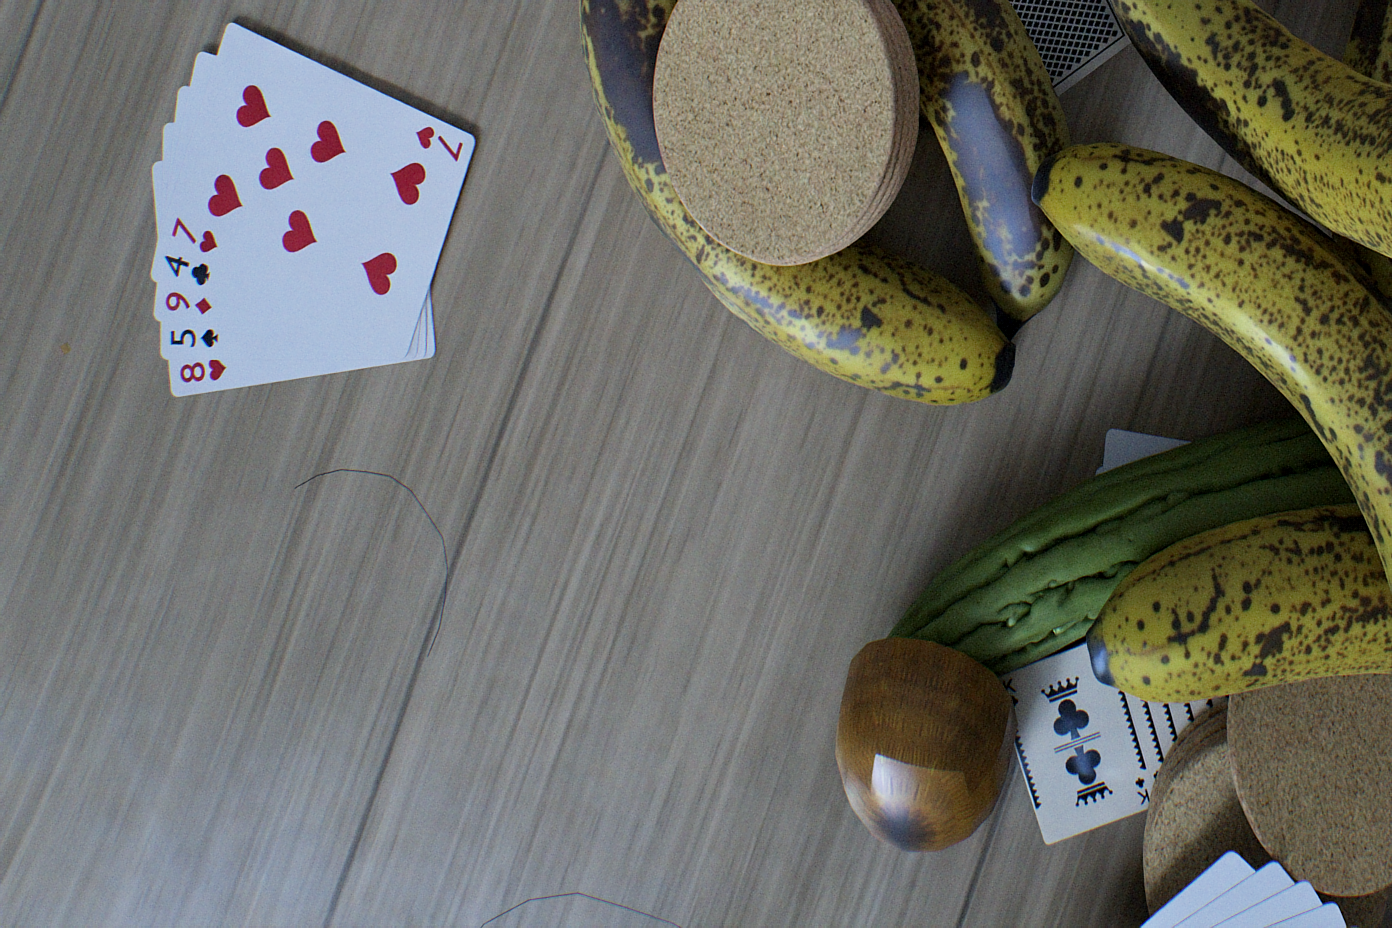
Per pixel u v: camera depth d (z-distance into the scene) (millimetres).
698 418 441
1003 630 406
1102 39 442
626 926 436
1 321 443
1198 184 384
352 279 441
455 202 441
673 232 411
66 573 441
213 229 442
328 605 440
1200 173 388
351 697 439
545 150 444
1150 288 385
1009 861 436
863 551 439
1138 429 439
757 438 440
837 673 438
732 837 437
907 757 387
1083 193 387
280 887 438
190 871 438
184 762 439
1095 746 427
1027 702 423
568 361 442
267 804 438
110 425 442
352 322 441
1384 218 342
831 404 440
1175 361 440
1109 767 429
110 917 438
